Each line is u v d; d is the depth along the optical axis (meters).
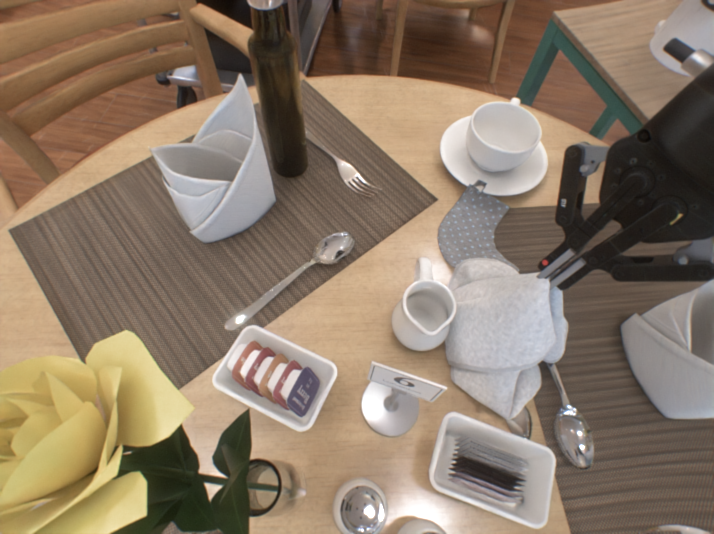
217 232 0.495
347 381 0.442
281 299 0.481
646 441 0.428
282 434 0.414
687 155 0.232
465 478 0.372
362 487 0.336
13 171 1.426
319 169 0.578
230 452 0.205
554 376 0.442
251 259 0.504
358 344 0.461
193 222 0.478
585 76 0.827
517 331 0.365
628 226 0.285
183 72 1.436
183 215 0.487
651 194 0.270
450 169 0.564
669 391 0.416
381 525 0.336
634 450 0.424
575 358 0.467
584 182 0.310
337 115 0.629
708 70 0.234
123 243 0.505
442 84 0.677
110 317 0.460
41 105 0.793
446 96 0.664
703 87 0.230
